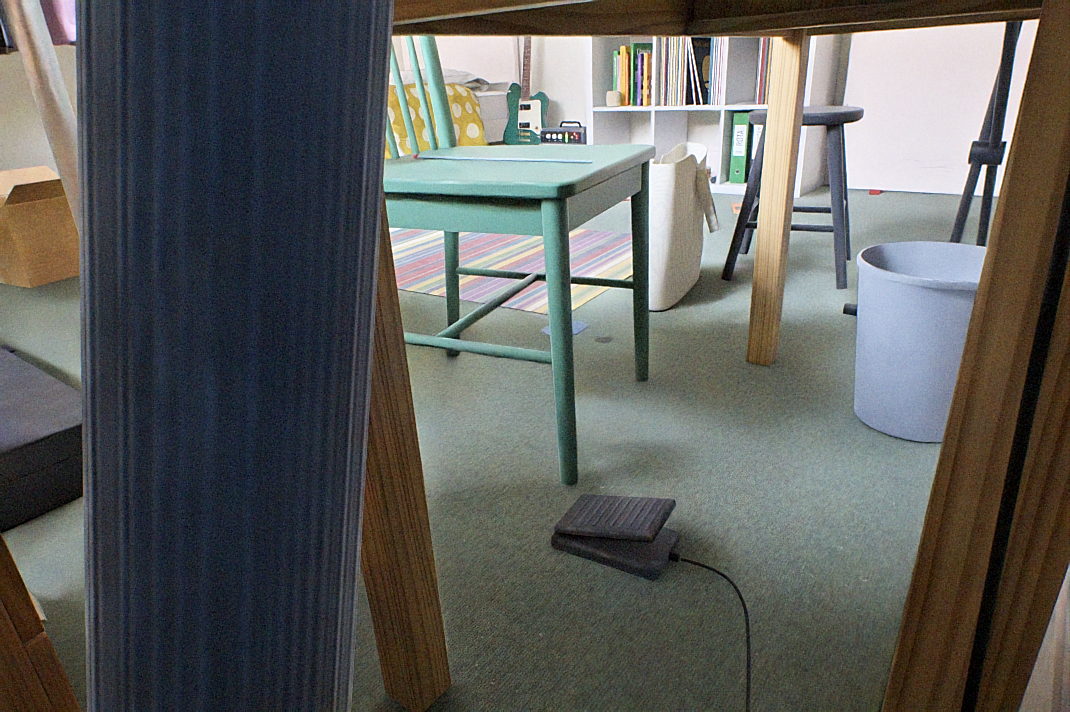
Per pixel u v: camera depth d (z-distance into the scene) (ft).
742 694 2.200
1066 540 0.838
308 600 0.559
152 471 0.491
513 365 4.761
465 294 6.301
